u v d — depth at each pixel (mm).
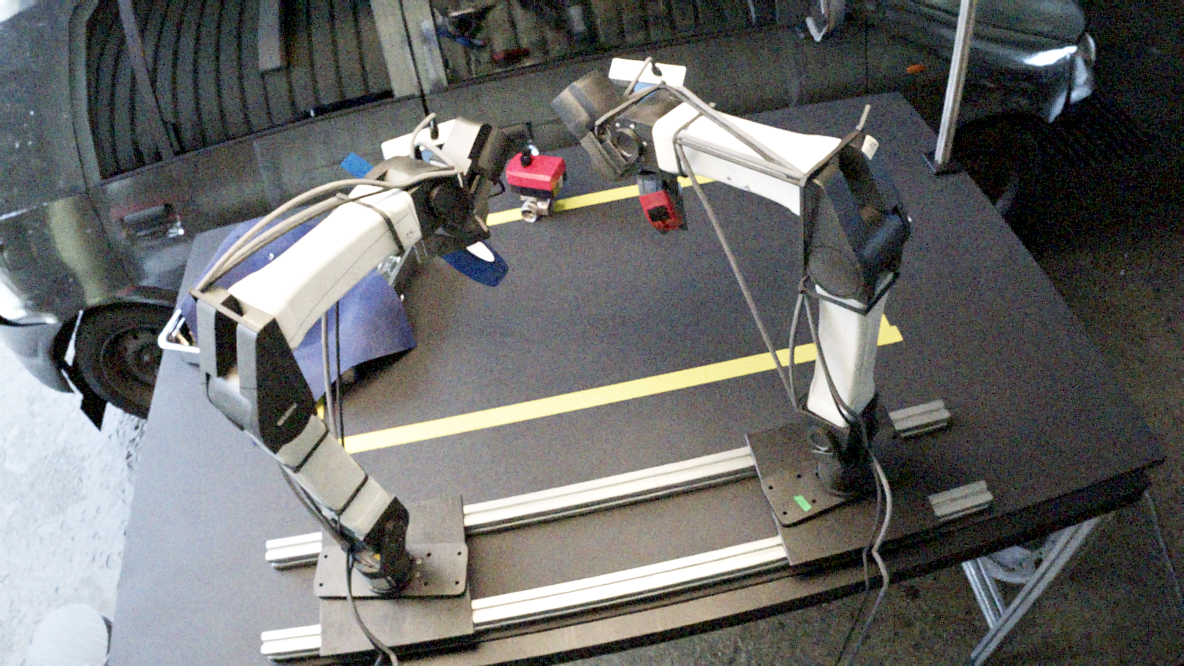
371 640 862
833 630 1767
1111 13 3632
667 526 1005
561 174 1379
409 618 913
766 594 930
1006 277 1225
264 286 642
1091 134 2920
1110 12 3641
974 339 1149
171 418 1213
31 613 1950
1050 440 1014
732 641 1782
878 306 750
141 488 1122
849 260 675
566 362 1207
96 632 1618
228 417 676
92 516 2181
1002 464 1001
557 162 1366
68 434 2421
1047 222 2604
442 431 1143
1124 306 2306
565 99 858
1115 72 3238
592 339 1232
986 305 1191
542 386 1181
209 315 629
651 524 1009
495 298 1316
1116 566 1749
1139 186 2690
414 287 1356
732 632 1797
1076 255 2480
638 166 867
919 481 963
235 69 2719
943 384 1101
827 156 662
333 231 689
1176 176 2710
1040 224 2600
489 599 928
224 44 2687
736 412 1112
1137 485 948
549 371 1198
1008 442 1022
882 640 1733
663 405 1134
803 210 666
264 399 628
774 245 1330
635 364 1190
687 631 935
